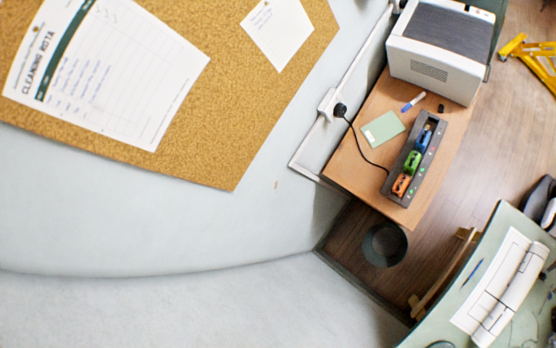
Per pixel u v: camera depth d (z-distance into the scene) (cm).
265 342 50.1
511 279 41.6
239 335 48.2
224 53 34.1
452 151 59.6
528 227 42.6
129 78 25.4
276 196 74.4
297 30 41.7
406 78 70.9
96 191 30.6
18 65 12.4
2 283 15.4
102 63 21.5
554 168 71.8
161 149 35.1
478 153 112.9
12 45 10.5
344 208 145.4
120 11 19.3
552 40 67.9
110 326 28.9
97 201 31.4
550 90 75.9
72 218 28.5
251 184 61.3
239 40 34.5
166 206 43.9
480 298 46.9
